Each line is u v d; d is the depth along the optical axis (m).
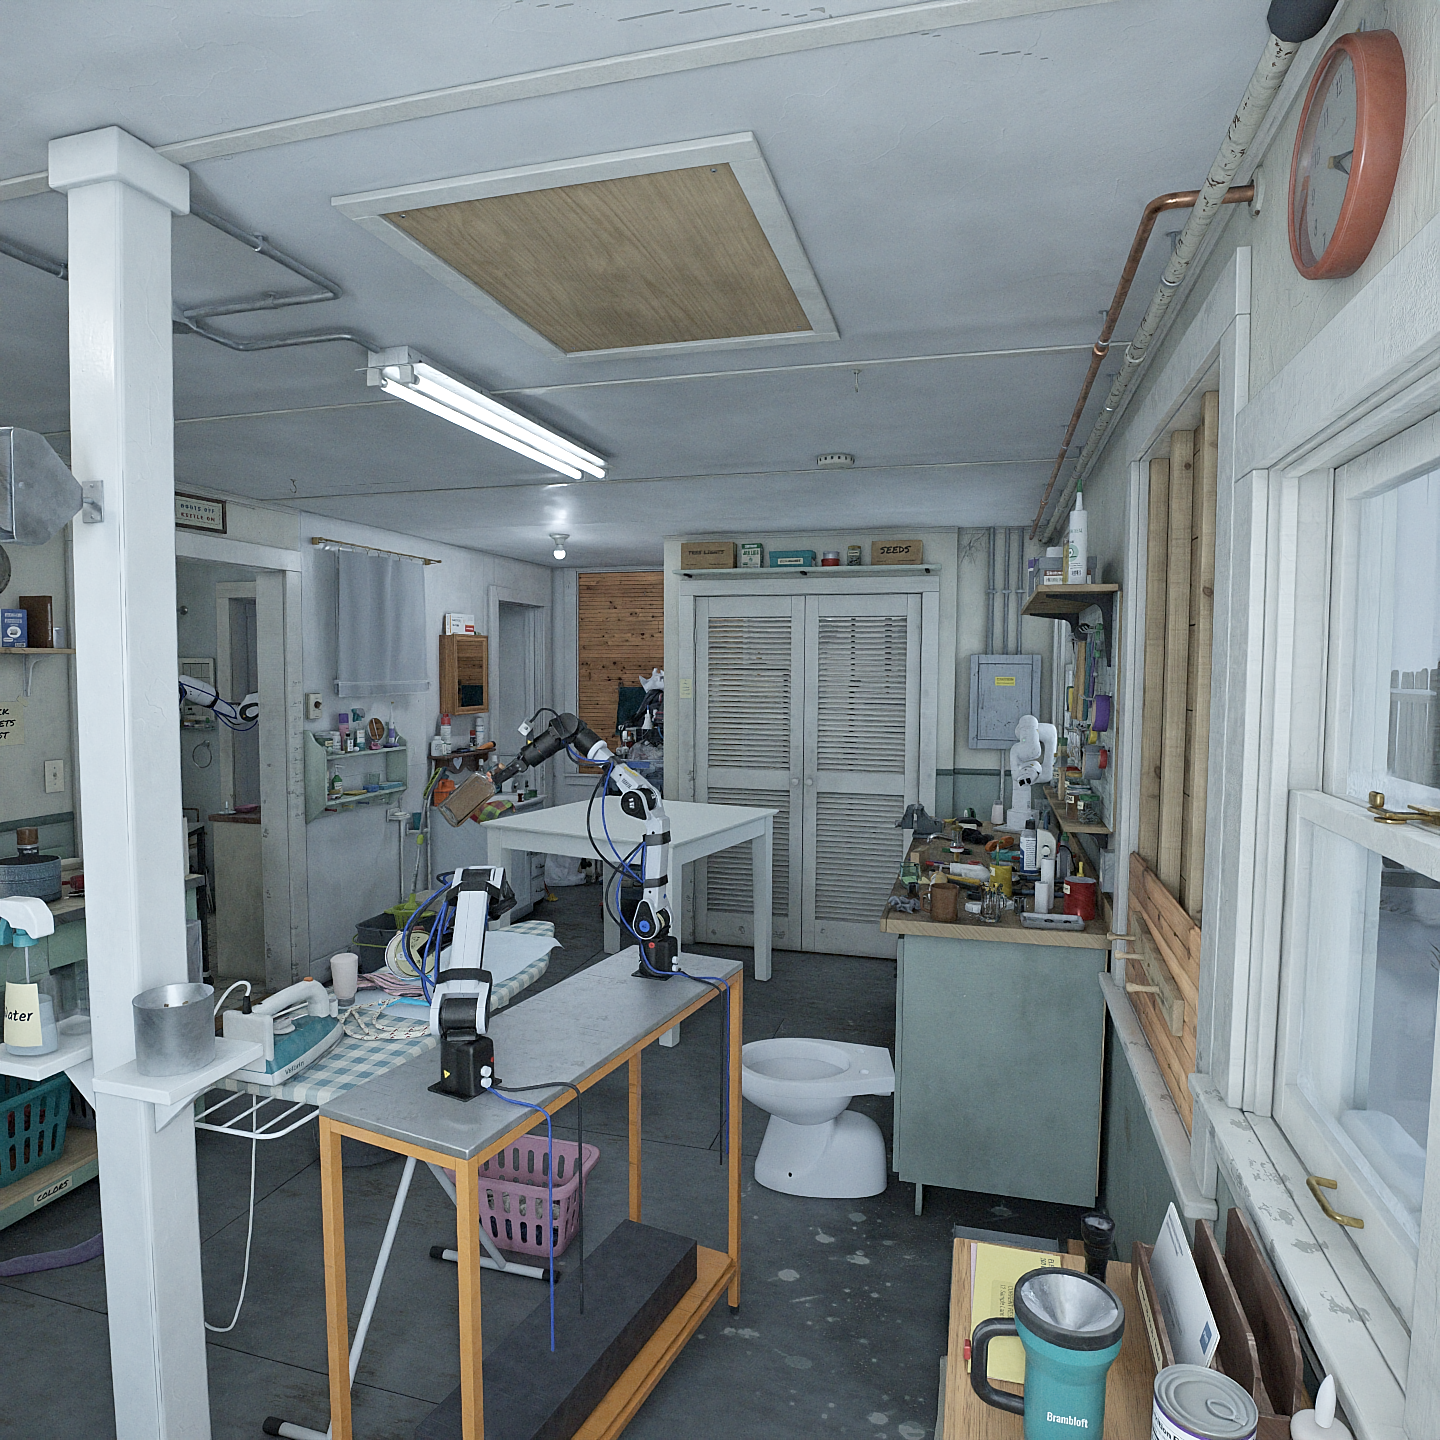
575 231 1.576
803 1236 2.622
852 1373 2.100
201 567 5.985
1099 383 2.413
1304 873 1.218
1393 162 0.849
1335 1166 1.049
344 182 1.418
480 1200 2.541
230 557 4.037
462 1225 1.375
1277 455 1.176
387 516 4.672
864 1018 4.281
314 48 1.100
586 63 1.128
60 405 2.638
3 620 3.043
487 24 1.061
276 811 4.453
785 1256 2.531
